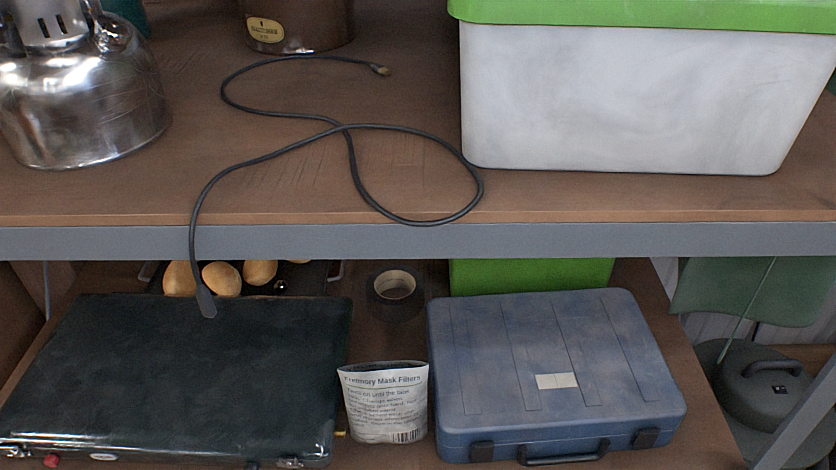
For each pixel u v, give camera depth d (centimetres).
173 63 69.0
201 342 88.2
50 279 114.2
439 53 70.0
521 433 74.7
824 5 36.2
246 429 76.0
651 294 105.4
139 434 75.5
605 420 74.7
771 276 85.6
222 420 77.1
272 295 97.8
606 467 78.5
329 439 76.2
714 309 93.5
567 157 46.8
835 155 50.1
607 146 45.8
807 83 40.8
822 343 155.6
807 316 87.6
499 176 47.7
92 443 75.1
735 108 42.7
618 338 85.5
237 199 45.5
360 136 53.4
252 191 46.4
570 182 46.9
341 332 90.6
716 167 46.6
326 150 51.4
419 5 85.8
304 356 85.9
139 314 93.0
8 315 114.1
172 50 72.6
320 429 76.3
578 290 94.0
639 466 78.5
